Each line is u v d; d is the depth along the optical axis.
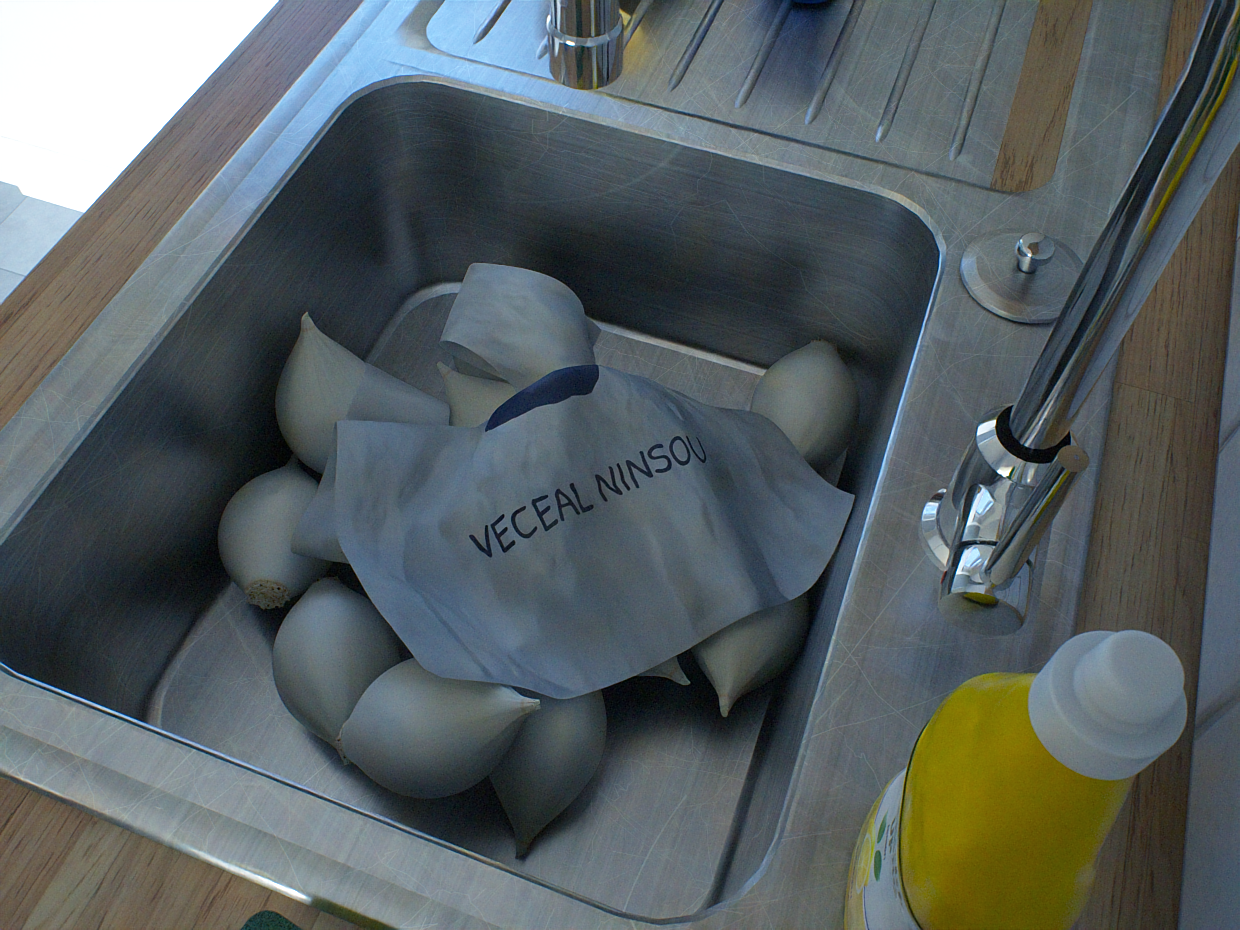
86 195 1.866
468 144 0.726
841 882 0.426
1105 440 0.546
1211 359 0.575
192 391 0.612
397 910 0.417
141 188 0.639
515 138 0.708
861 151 0.668
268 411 0.688
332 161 0.684
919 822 0.313
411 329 0.804
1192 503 0.526
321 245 0.696
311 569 0.643
